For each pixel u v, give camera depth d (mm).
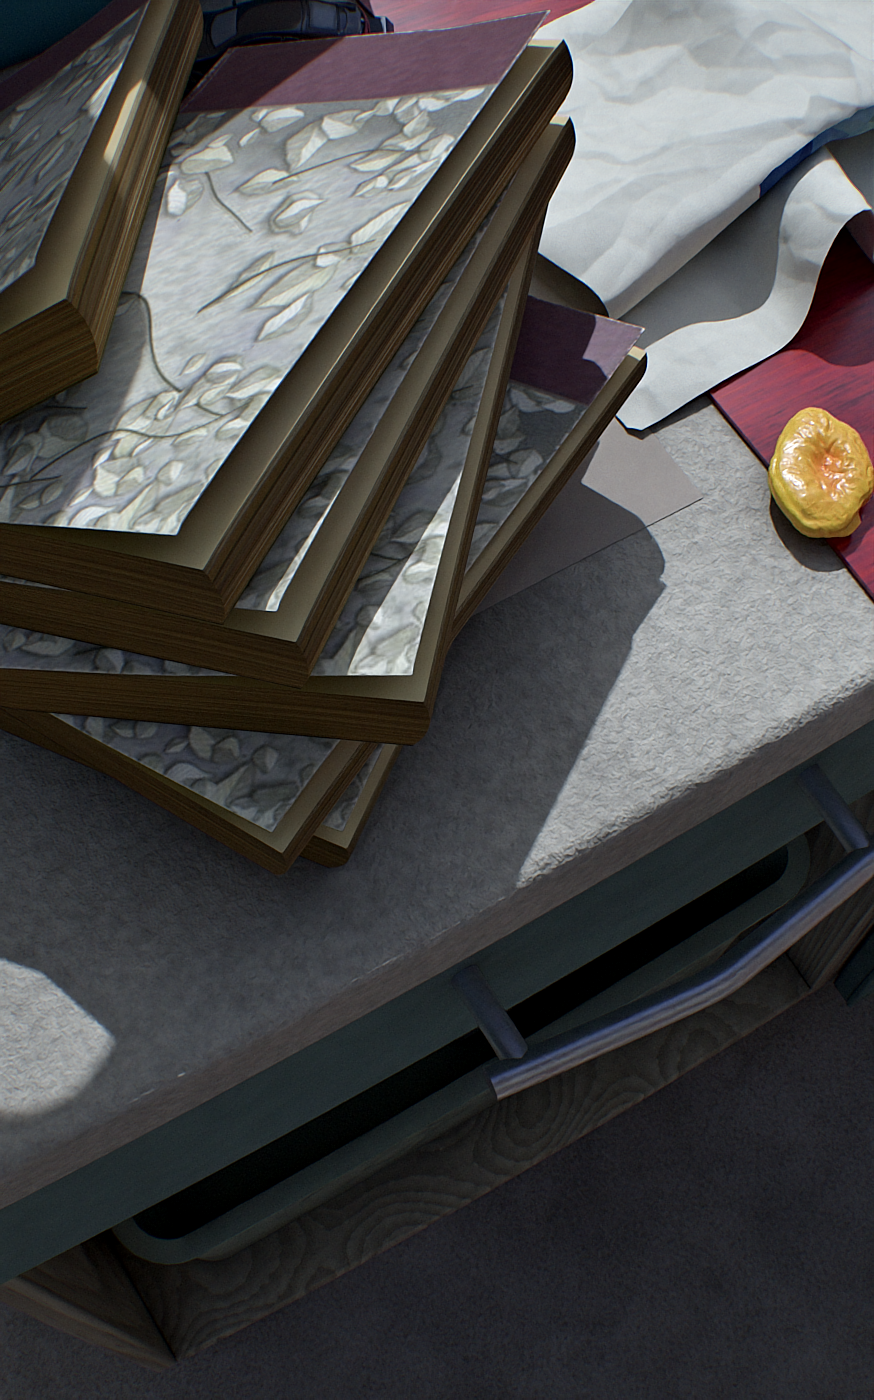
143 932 406
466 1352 1192
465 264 364
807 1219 1241
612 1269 1223
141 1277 1102
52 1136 382
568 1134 1156
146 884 412
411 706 348
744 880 1127
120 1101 387
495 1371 1186
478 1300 1212
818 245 475
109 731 380
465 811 422
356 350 329
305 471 324
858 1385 1177
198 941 405
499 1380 1182
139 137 372
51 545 327
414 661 338
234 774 366
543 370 421
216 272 354
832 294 502
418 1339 1197
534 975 584
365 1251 1115
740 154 482
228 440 307
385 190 344
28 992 398
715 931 1019
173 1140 511
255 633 329
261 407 309
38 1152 382
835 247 512
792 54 501
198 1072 394
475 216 357
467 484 375
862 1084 1292
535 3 566
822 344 492
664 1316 1206
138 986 399
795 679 441
